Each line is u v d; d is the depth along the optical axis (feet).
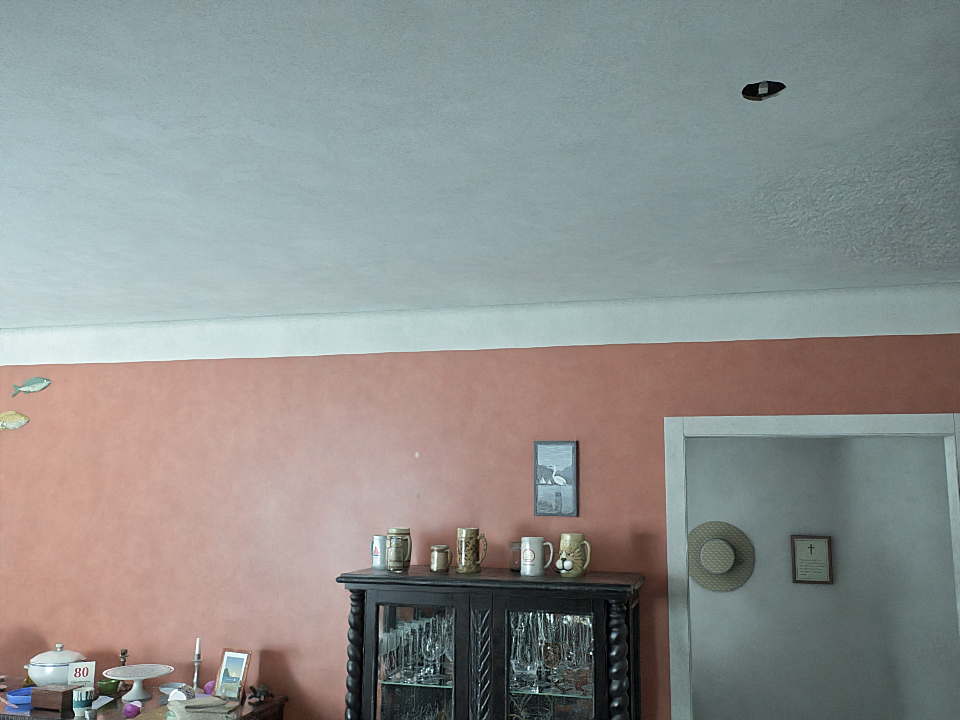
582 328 12.708
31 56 5.804
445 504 12.864
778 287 11.870
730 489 14.953
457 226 9.322
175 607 13.776
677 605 11.772
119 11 5.245
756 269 10.949
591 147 7.180
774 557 14.610
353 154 7.383
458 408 13.032
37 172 7.903
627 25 5.326
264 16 5.273
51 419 14.919
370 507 13.166
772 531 14.678
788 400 11.815
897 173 7.699
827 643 14.210
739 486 14.922
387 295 12.589
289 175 7.888
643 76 5.966
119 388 14.654
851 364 11.674
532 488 12.558
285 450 13.679
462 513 12.776
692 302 12.345
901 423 11.380
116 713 11.712
